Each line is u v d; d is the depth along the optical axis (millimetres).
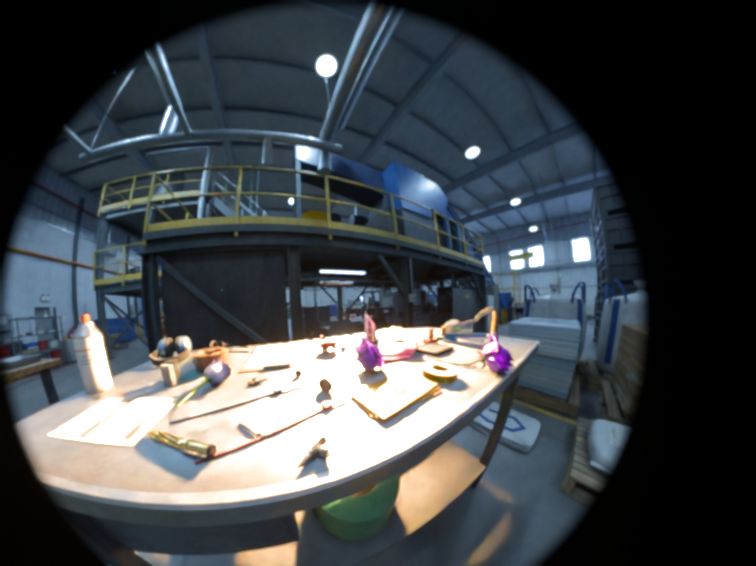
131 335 5925
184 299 1810
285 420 212
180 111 787
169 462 113
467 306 3738
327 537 355
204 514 79
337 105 1172
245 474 120
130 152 2540
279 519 189
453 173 5452
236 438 169
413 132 3809
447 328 710
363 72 1213
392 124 3247
